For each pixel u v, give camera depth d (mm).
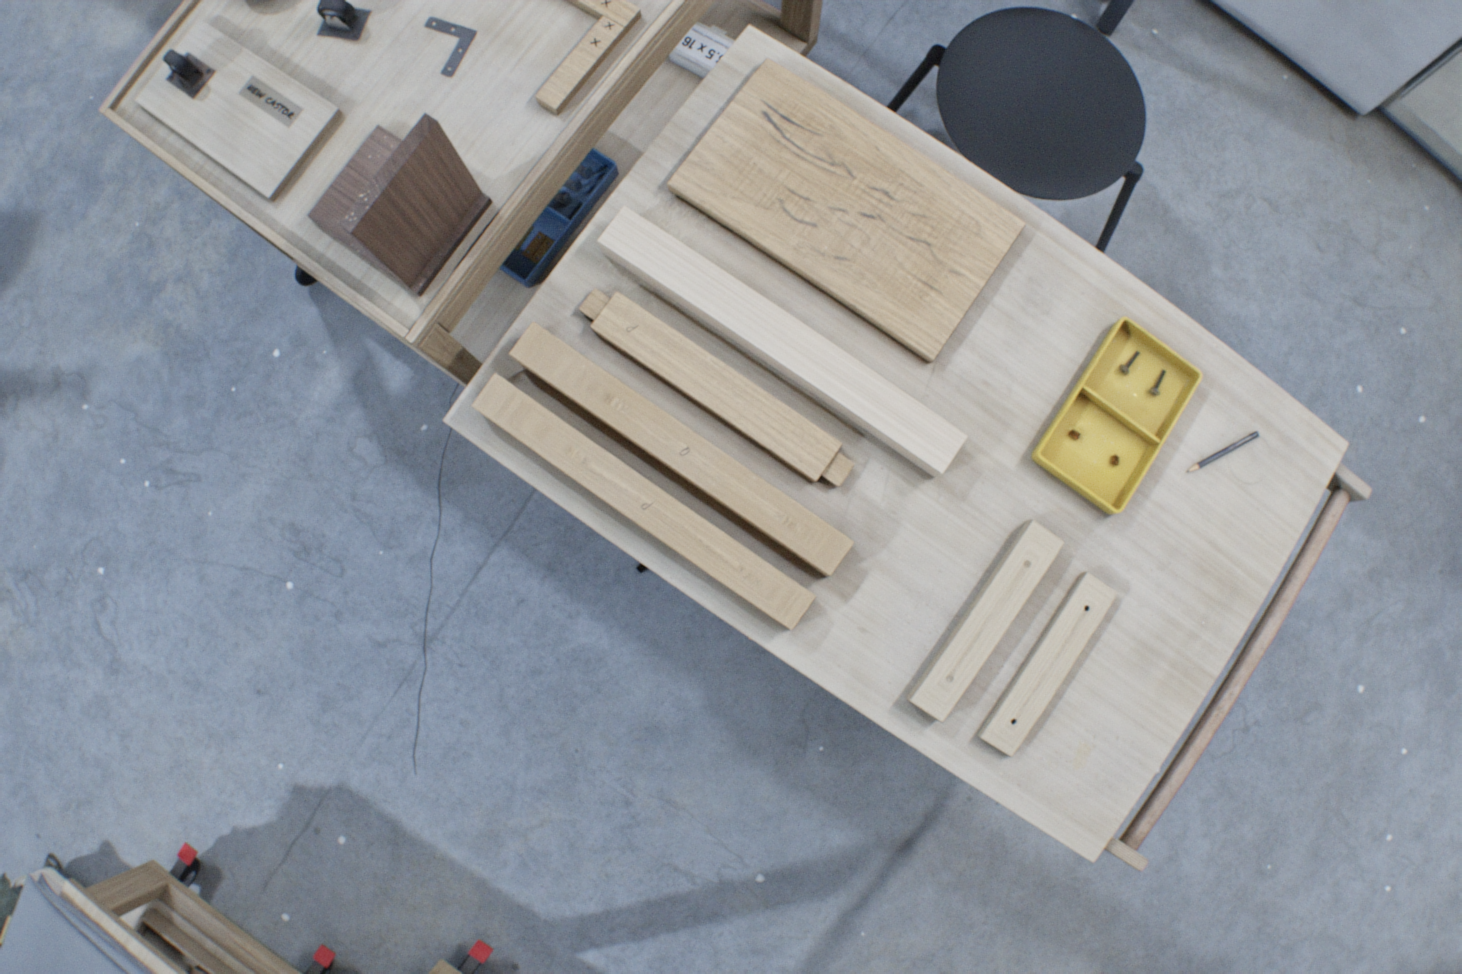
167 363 2125
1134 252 2153
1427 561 2082
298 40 1342
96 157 2179
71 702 2043
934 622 1259
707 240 1309
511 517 2092
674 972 1993
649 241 1257
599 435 1282
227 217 2160
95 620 2064
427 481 2099
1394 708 2047
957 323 1276
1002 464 1280
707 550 1223
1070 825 1232
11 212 2167
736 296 1250
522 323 1297
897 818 2029
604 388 1243
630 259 1255
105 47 2212
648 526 1226
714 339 1295
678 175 1295
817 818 2029
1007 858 2019
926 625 1259
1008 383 1290
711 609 1261
